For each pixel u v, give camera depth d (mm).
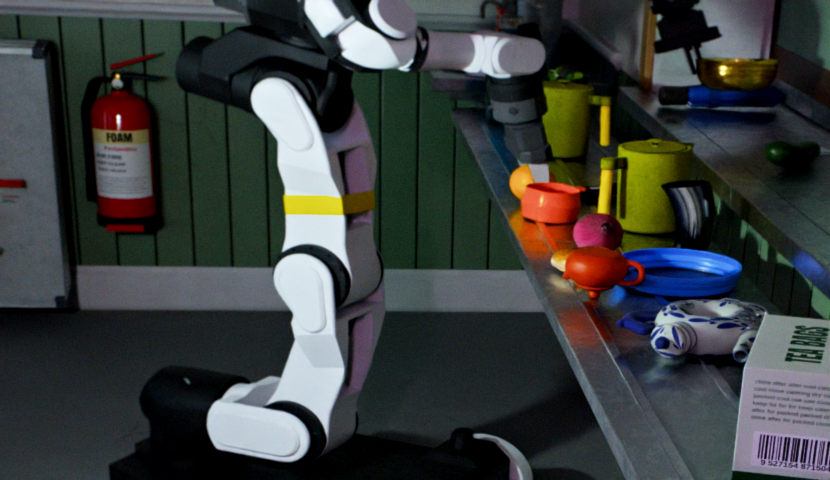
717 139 3001
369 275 2920
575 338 2118
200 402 3074
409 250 4656
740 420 1617
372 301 3015
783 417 1608
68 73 4280
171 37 4281
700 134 3041
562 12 4421
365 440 3307
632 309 2261
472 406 3992
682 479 1672
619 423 1825
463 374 4218
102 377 4041
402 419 3879
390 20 2432
